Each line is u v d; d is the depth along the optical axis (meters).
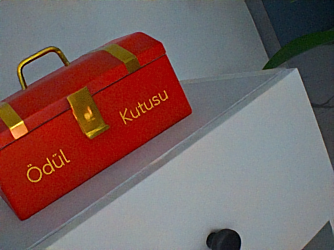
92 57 0.516
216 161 0.467
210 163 0.464
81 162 0.480
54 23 0.720
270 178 0.507
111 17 0.773
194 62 0.861
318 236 0.634
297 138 0.530
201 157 0.458
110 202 0.408
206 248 0.462
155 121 0.518
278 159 0.514
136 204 0.420
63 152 0.470
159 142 0.498
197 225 0.456
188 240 0.451
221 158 0.471
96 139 0.487
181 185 0.446
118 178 0.451
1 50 0.676
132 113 0.505
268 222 0.507
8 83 0.683
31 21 0.700
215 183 0.467
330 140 1.711
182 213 0.447
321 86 2.287
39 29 0.707
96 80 0.484
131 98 0.504
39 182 0.459
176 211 0.443
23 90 0.522
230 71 0.906
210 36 0.881
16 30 0.687
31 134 0.454
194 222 0.454
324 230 0.616
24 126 0.450
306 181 0.540
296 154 0.530
